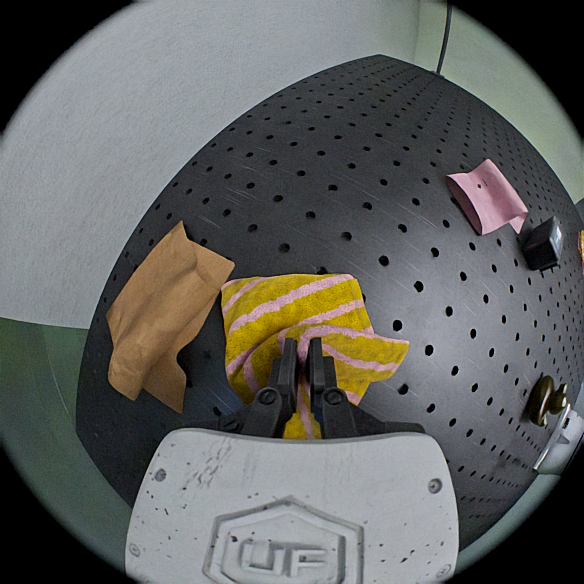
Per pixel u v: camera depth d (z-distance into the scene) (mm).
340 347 139
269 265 217
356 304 185
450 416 149
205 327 216
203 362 209
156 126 204
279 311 171
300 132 252
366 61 310
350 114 248
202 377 206
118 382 183
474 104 222
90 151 132
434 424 152
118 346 175
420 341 176
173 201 266
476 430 133
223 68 192
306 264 210
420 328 178
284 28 152
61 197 128
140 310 202
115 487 186
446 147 209
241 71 222
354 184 219
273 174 241
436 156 209
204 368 208
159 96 161
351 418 67
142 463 195
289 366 96
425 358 171
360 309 184
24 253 91
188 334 212
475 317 166
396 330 191
